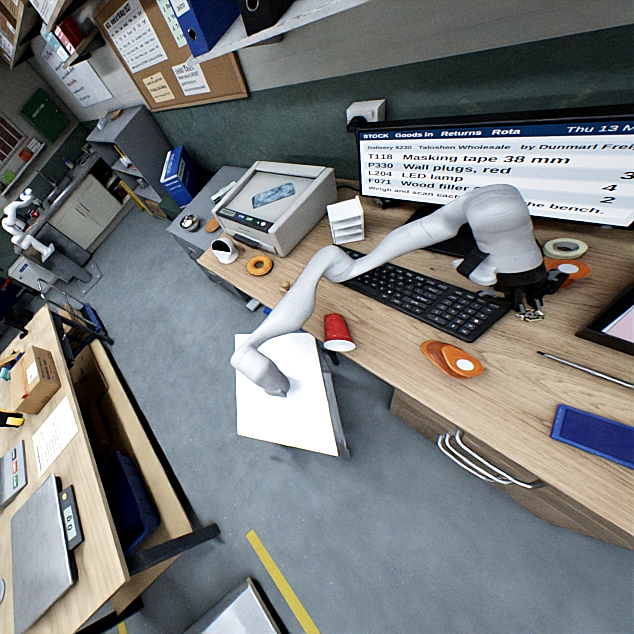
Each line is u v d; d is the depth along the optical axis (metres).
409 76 0.681
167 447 1.675
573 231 0.639
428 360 0.682
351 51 0.725
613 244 0.593
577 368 0.544
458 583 0.857
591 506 0.467
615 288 0.563
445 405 0.628
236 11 0.738
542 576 0.782
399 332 0.745
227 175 1.614
